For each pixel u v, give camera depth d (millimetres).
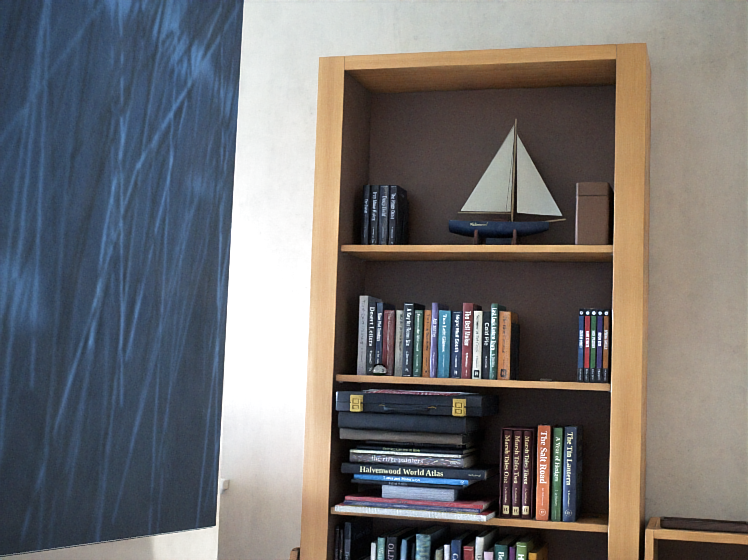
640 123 2925
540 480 2944
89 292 506
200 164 618
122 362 534
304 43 3514
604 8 3274
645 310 3002
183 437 596
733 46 3167
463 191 3309
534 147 3265
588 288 3188
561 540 3148
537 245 2989
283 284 3463
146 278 558
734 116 3150
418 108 3368
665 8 3227
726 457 3077
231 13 660
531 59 3016
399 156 3371
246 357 3474
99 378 514
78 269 497
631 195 2915
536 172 3167
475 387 3249
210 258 630
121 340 533
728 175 3140
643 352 2928
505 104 3298
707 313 3123
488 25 3362
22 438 455
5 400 444
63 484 484
